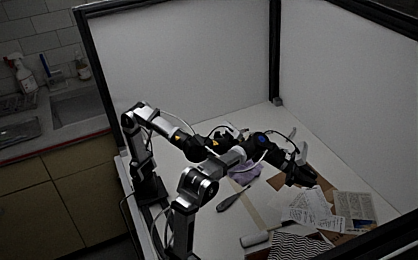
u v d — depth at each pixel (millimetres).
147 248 1338
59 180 1860
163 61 1650
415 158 1211
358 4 1181
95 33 1464
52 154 1765
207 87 1823
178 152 1745
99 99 2199
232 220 1403
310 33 1543
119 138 1743
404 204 1329
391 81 1205
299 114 1844
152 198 1477
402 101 1187
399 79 1171
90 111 2218
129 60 1583
